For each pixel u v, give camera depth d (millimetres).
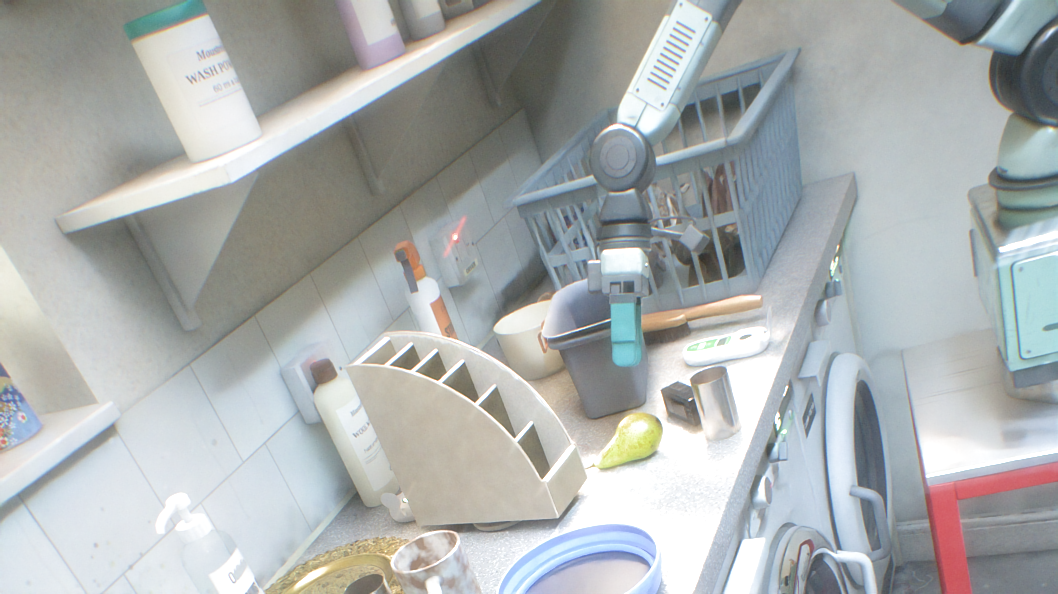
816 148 2081
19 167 1141
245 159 1095
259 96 1487
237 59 1454
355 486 1593
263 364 1436
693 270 1795
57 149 1185
